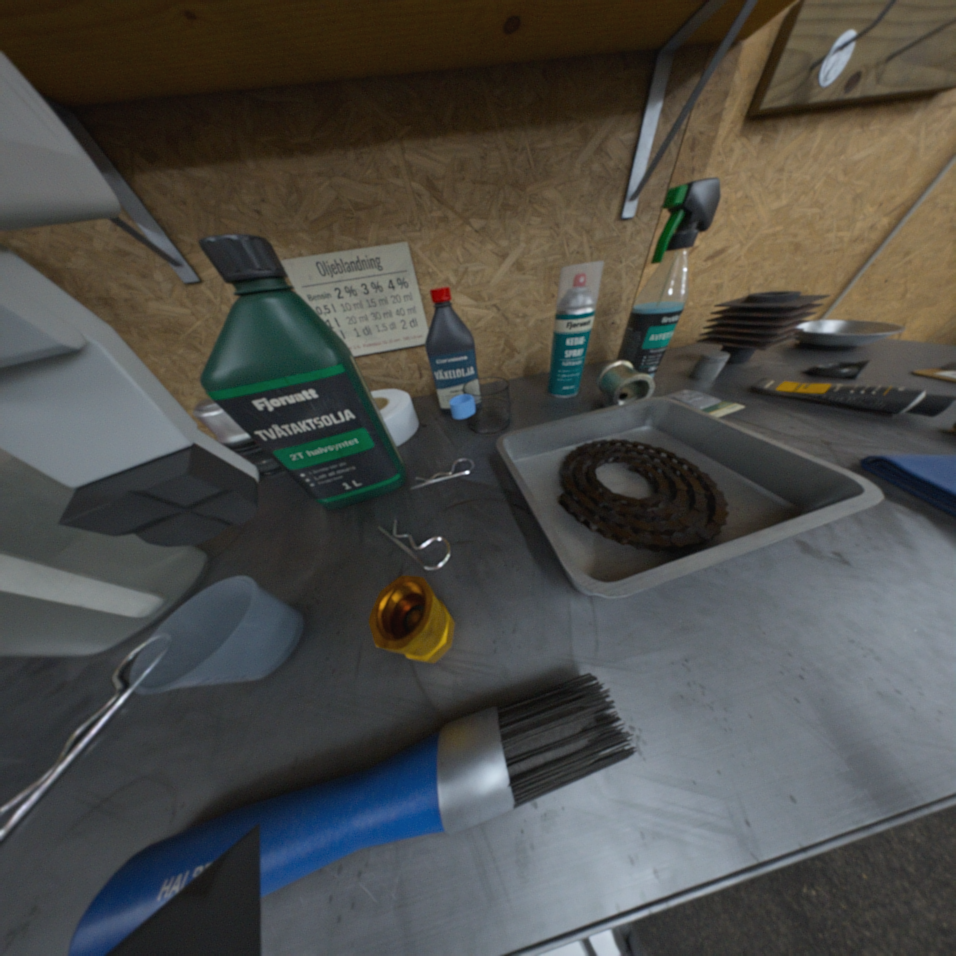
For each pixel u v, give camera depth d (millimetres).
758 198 401
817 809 96
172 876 89
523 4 212
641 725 118
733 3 241
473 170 320
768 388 339
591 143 324
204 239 130
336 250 346
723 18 255
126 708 150
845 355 416
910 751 103
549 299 444
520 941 84
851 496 164
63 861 108
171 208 294
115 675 162
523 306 444
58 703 157
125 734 140
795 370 395
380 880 95
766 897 457
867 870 465
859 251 496
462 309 428
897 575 154
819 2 272
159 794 120
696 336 558
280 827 94
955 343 755
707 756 109
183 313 361
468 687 137
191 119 257
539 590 174
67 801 122
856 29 289
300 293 366
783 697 120
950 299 630
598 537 198
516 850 97
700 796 101
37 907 100
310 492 242
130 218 293
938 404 248
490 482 273
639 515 197
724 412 321
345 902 93
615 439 283
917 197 447
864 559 164
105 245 303
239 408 172
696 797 101
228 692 150
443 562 197
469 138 301
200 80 233
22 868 108
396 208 330
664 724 118
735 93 318
